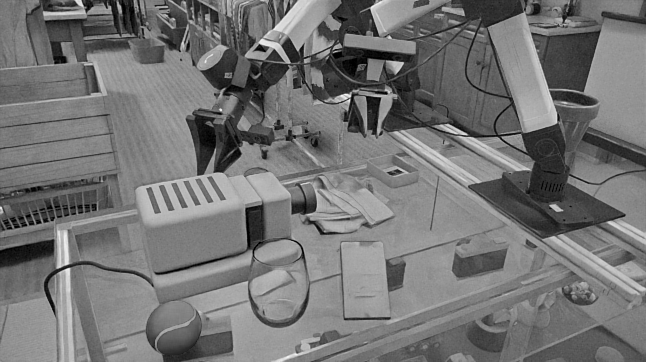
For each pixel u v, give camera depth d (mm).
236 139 963
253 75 959
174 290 686
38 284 2194
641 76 1146
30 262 2332
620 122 1212
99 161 2145
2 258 2355
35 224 2270
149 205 681
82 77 2522
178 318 593
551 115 832
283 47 973
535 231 828
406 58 855
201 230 683
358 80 918
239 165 3313
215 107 935
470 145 1176
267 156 3451
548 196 891
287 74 2897
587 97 1219
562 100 1261
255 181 773
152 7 9227
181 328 590
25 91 2437
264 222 743
